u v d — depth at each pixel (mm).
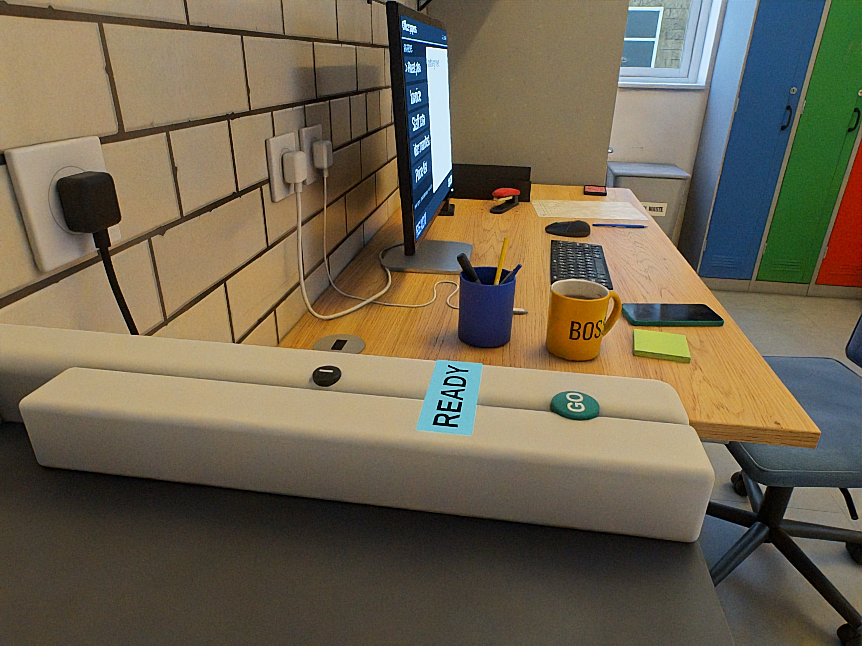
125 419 230
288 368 264
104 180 418
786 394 732
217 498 235
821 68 2633
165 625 182
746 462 1075
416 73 920
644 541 219
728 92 2832
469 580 201
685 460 208
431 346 833
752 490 1515
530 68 1827
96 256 462
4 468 249
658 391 252
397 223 1449
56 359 270
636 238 1370
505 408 238
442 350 823
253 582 198
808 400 1252
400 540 217
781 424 670
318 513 228
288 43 796
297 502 234
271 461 228
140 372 264
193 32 570
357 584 198
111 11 457
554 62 1811
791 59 2635
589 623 186
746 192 2902
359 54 1134
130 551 209
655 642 181
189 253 594
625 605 193
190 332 607
